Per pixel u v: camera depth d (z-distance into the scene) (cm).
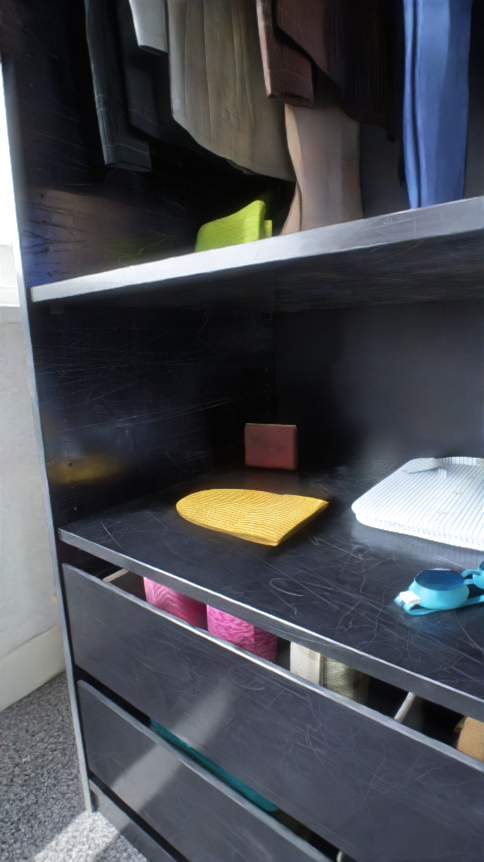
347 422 93.2
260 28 41.4
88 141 60.2
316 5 46.1
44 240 56.7
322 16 47.2
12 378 89.3
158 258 71.8
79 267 60.9
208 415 84.7
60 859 64.0
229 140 62.2
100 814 70.5
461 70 56.5
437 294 66.1
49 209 56.8
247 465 87.5
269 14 40.8
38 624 98.3
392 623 38.3
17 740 84.7
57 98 56.2
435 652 34.5
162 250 72.3
